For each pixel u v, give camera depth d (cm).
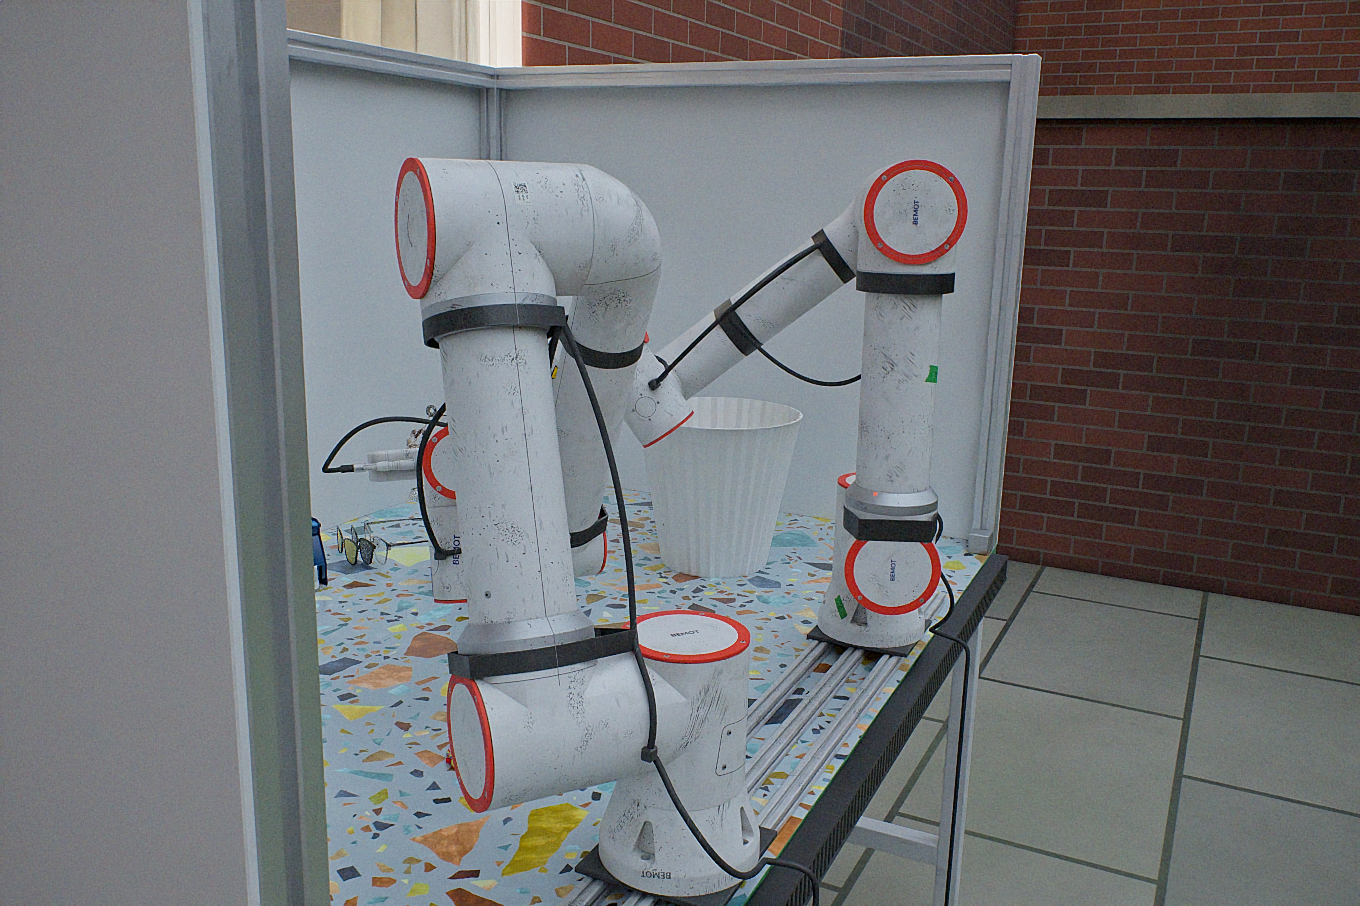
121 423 43.5
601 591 180.1
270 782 45.9
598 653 93.8
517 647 90.4
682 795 98.0
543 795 92.6
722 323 149.2
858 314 213.0
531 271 93.7
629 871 99.4
